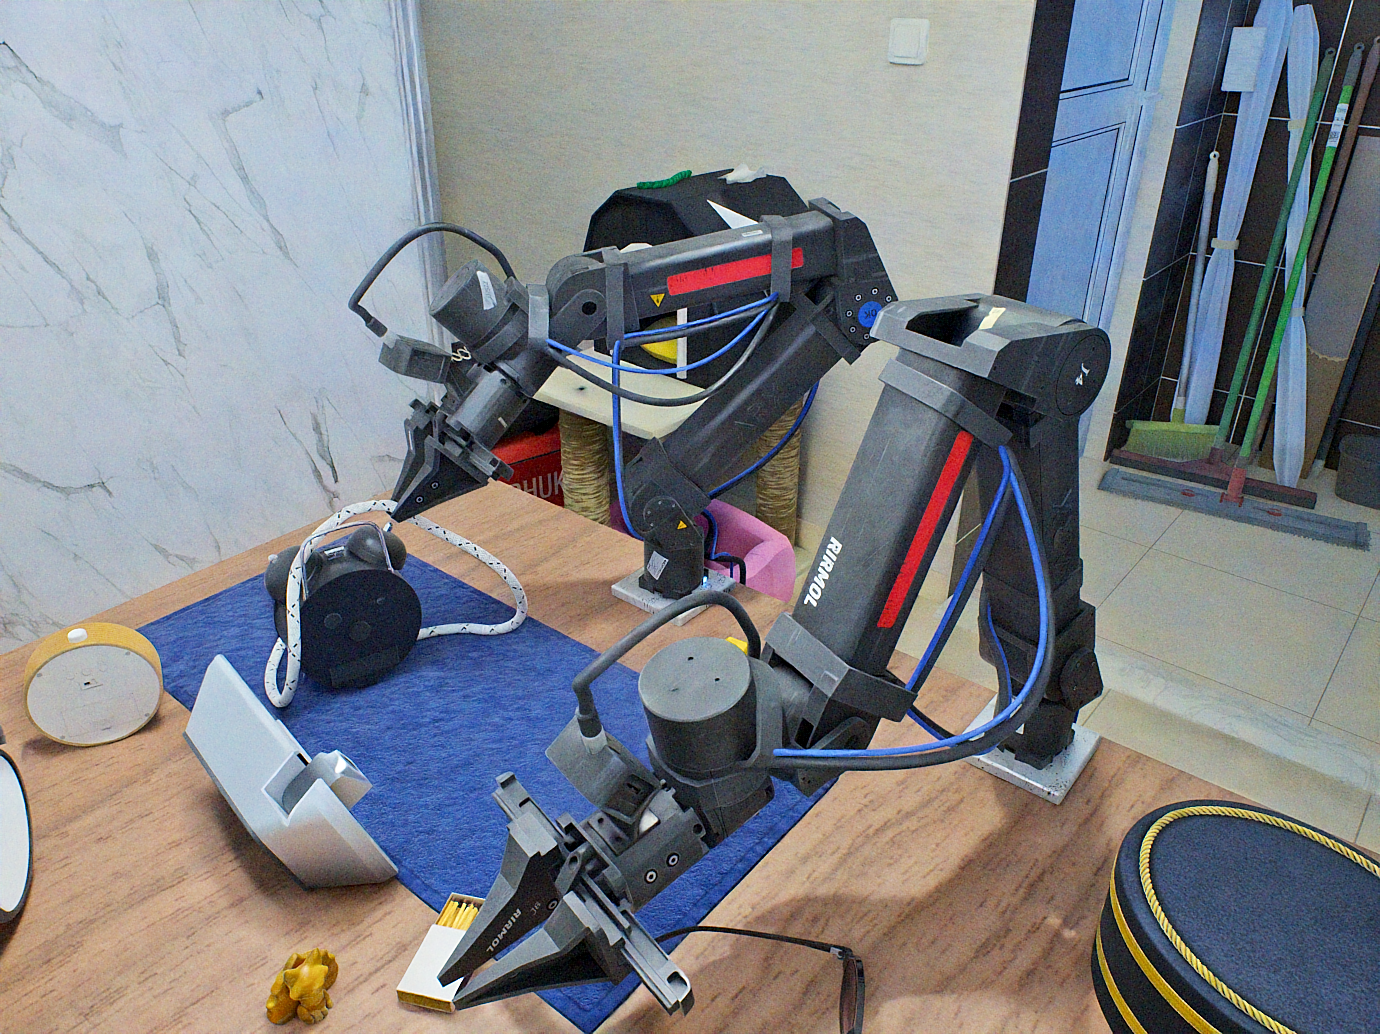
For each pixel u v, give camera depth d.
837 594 0.590
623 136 2.508
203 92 0.941
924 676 0.610
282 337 1.081
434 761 0.825
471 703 0.890
